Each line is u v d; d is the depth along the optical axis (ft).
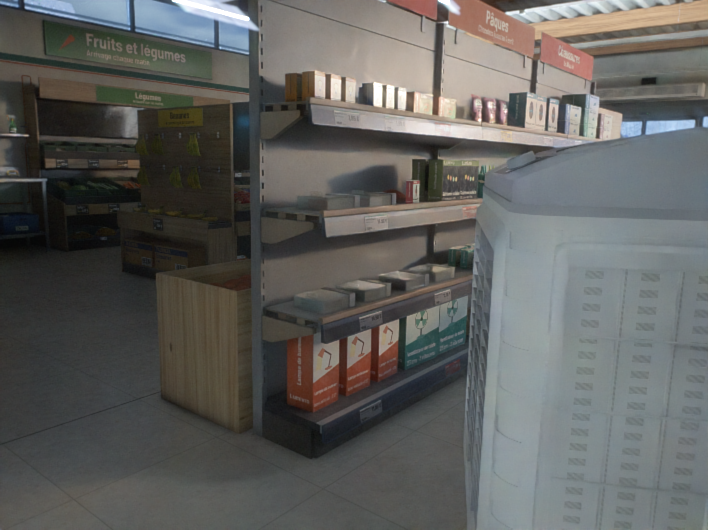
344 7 8.329
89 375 10.115
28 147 24.135
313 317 7.257
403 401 8.625
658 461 2.207
